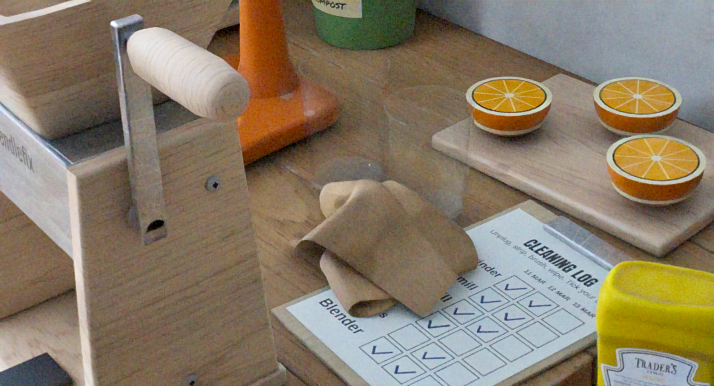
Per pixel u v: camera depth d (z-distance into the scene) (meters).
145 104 0.598
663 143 0.920
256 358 0.728
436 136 1.021
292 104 1.056
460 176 0.985
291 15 1.304
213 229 0.676
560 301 0.815
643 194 0.875
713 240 0.881
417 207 0.856
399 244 0.826
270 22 1.054
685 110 1.062
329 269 0.828
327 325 0.801
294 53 1.215
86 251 0.624
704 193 0.916
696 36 1.031
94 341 0.643
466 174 0.987
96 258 0.629
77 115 0.642
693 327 0.575
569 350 0.766
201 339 0.694
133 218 0.628
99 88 0.640
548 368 0.756
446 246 0.844
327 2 1.206
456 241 0.850
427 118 1.079
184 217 0.660
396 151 1.026
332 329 0.797
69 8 0.593
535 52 1.196
